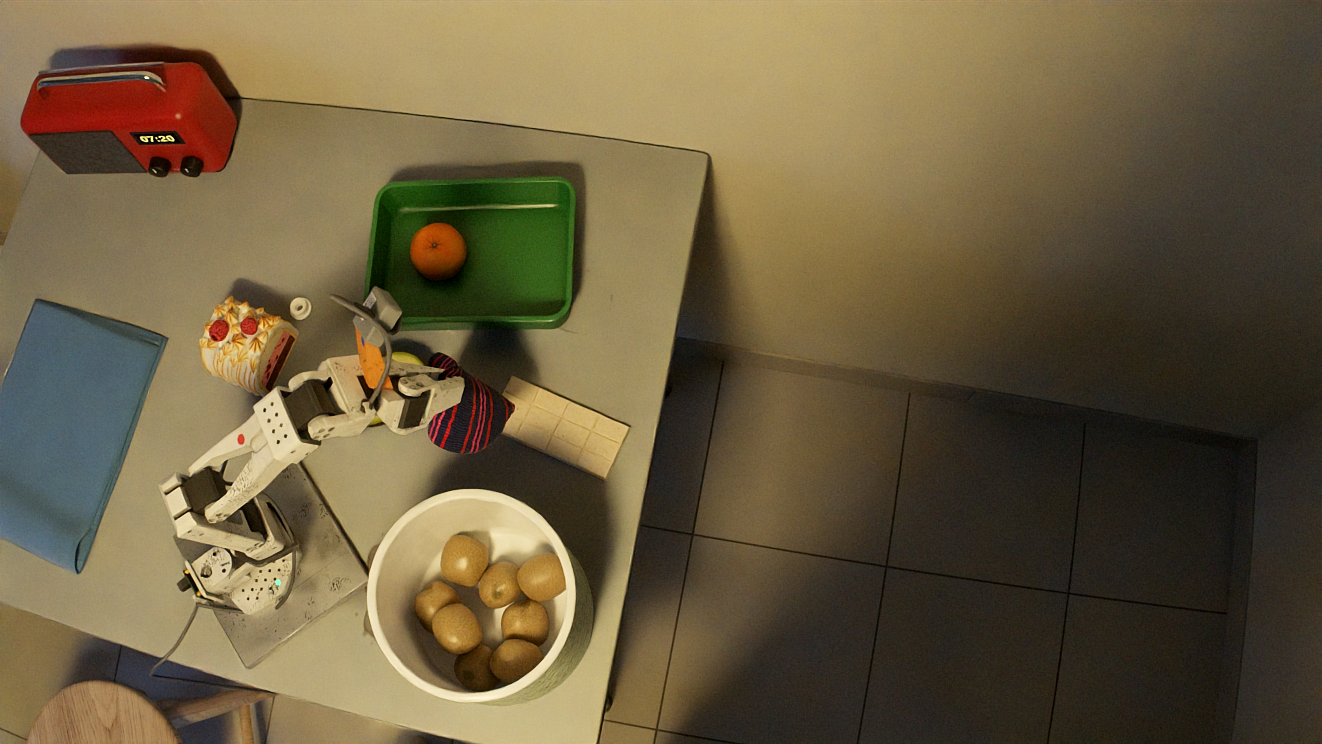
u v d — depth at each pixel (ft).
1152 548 6.018
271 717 5.881
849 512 6.148
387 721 3.571
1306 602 4.937
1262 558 5.584
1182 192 3.663
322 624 3.671
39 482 3.814
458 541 3.570
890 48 3.289
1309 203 3.481
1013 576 6.008
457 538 3.581
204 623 3.676
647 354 3.921
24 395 3.929
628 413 3.861
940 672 5.869
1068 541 6.053
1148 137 3.397
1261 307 4.354
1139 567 5.990
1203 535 6.026
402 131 4.217
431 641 3.608
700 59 3.563
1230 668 5.657
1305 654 4.820
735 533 6.134
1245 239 3.851
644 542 6.133
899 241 4.562
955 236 4.410
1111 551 6.025
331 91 4.169
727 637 5.968
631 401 3.873
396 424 2.998
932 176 3.991
